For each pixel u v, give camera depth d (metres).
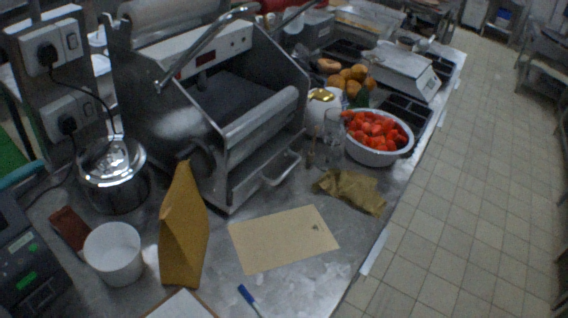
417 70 1.195
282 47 1.421
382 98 1.089
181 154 0.532
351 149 0.883
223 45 0.715
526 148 2.665
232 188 0.711
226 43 0.720
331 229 0.714
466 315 1.447
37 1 0.552
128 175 0.626
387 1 3.778
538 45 3.134
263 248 0.658
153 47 0.621
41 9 1.981
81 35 0.664
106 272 0.506
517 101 3.411
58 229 0.594
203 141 0.614
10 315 0.416
